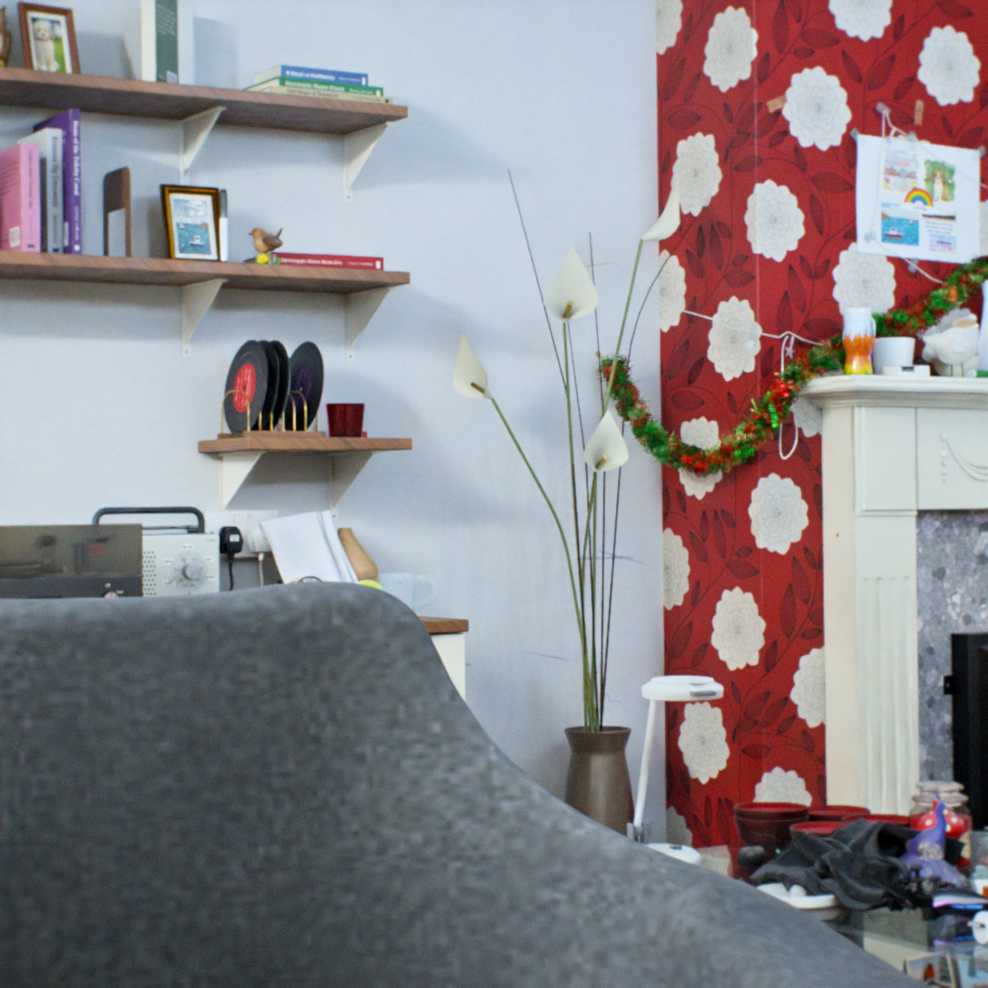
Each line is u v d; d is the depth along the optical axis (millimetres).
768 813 3650
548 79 4405
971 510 4525
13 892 1373
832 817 3710
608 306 4475
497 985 1426
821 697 4337
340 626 1456
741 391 4310
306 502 4111
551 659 4392
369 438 3934
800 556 4314
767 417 4215
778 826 3649
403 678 1458
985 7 4591
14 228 3636
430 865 1443
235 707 1430
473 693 4296
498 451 4333
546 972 1416
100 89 3681
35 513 3836
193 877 1410
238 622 1437
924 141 4497
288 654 1444
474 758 1449
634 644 4498
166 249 3855
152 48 3806
